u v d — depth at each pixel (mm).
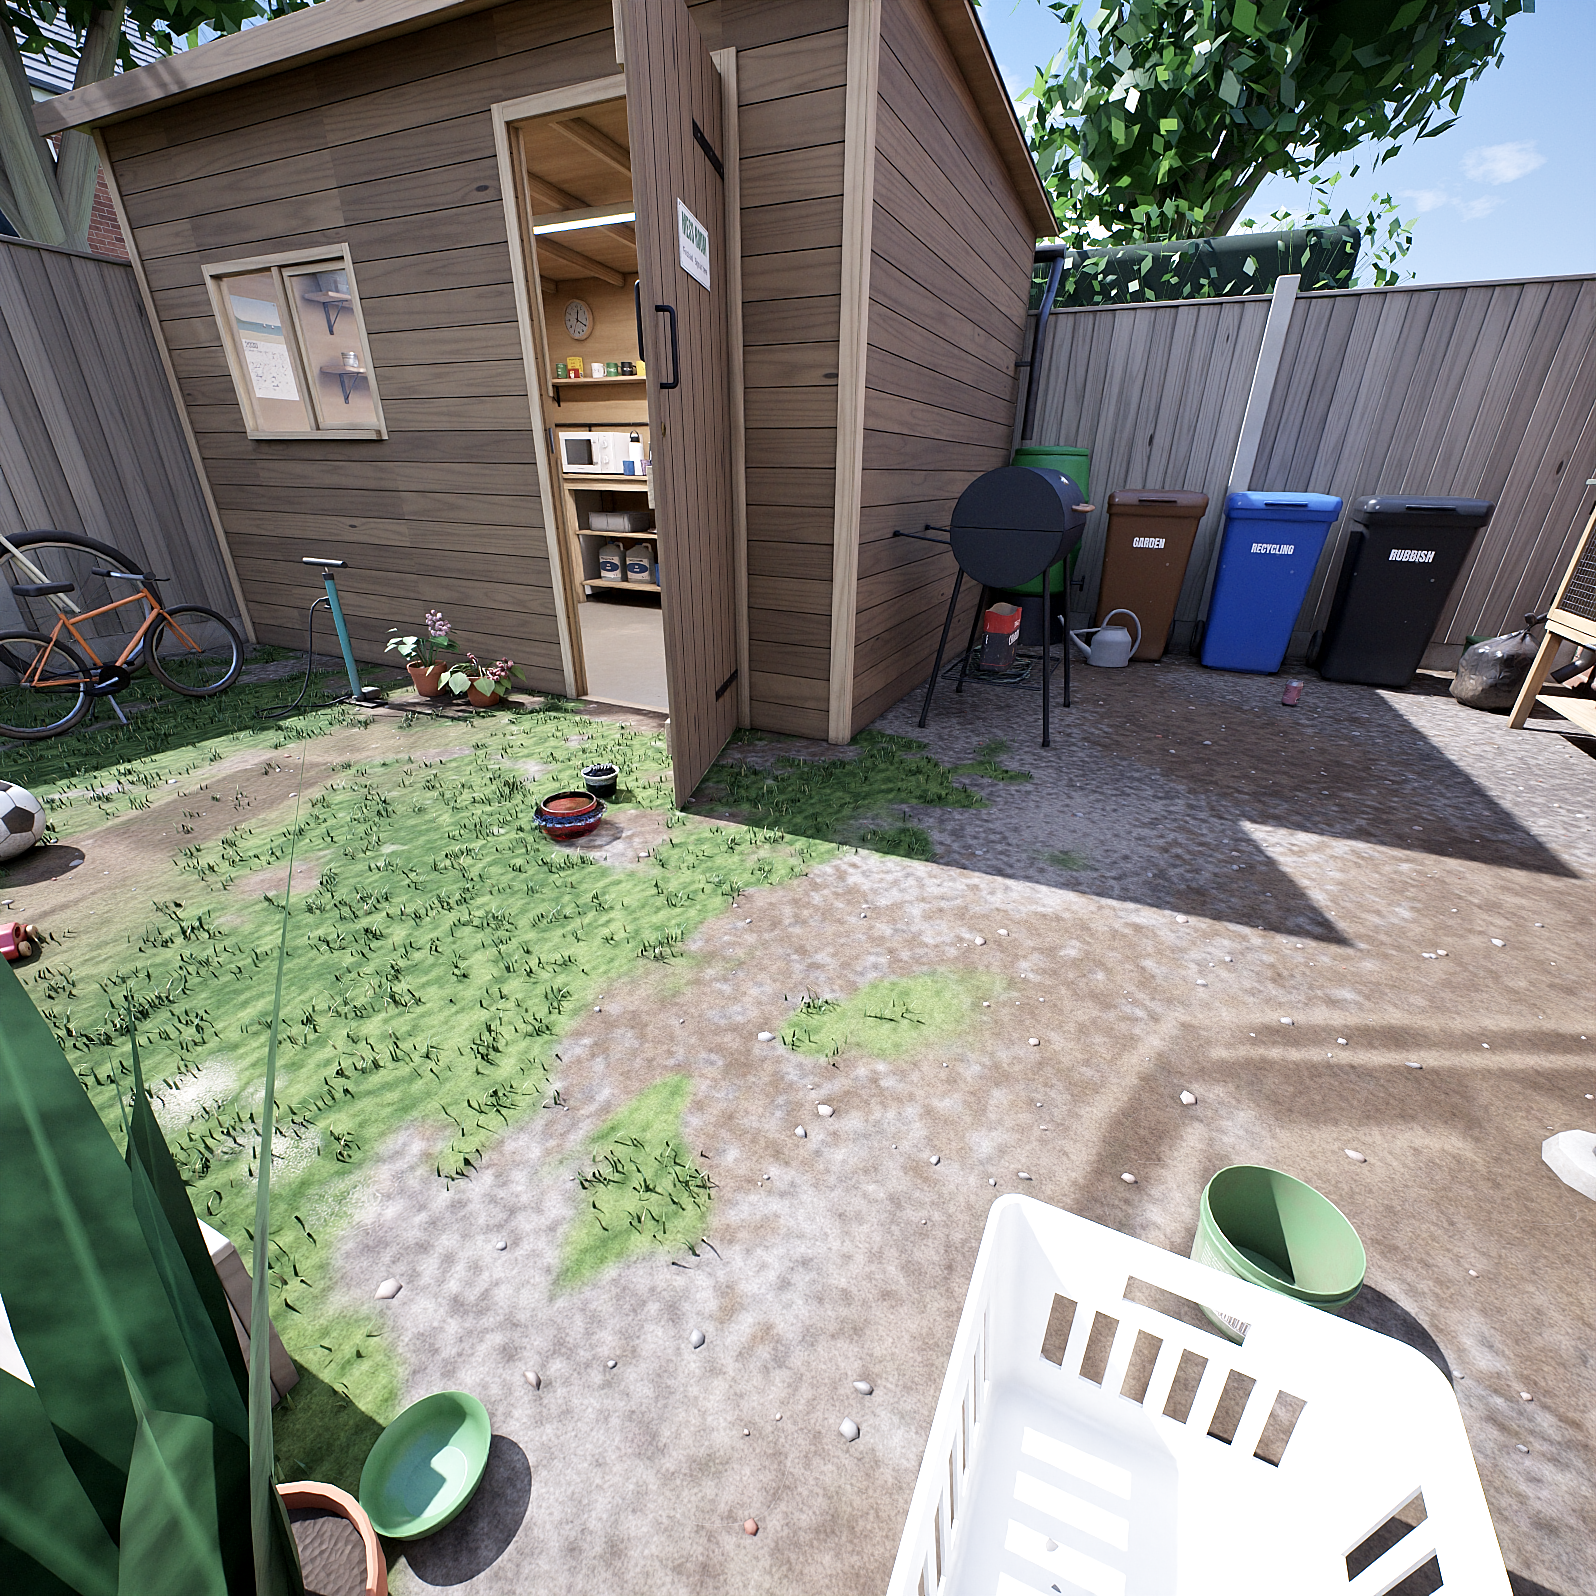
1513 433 3560
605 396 5363
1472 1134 1180
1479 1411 829
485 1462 735
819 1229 1016
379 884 1828
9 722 2897
